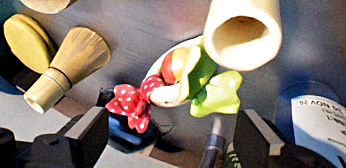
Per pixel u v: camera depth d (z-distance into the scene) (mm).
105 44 270
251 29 94
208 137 270
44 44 312
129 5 229
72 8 271
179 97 133
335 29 139
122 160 311
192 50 138
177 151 323
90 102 372
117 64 283
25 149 63
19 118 360
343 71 149
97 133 88
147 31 234
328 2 134
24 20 318
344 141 120
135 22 236
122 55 270
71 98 400
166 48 233
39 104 203
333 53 147
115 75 297
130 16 235
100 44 279
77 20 277
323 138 123
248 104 217
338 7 132
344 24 134
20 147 63
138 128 170
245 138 76
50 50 320
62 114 377
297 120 141
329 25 140
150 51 246
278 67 180
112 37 263
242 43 88
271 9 68
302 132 132
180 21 210
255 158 63
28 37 311
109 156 316
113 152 322
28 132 339
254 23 96
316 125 131
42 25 321
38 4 251
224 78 146
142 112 179
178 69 176
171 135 315
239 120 89
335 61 149
